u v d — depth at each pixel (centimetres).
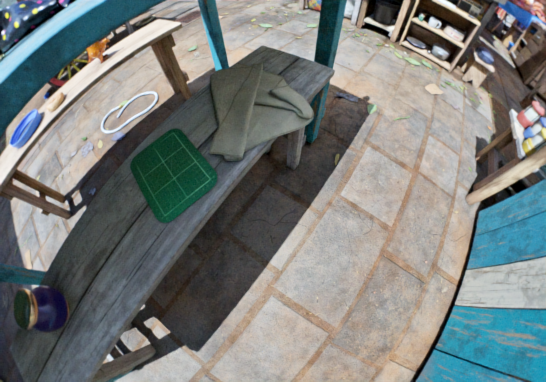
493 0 63.8
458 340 41.5
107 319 23.9
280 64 46.9
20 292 16.5
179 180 33.7
